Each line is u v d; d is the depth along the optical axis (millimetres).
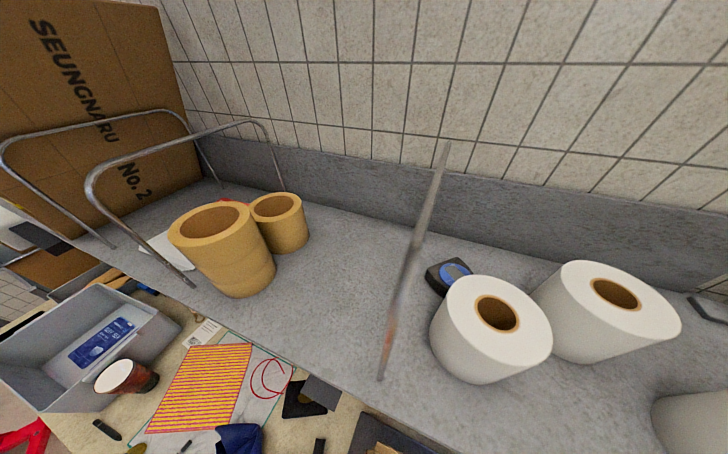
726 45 199
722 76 210
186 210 557
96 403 630
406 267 123
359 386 262
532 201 349
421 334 309
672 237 307
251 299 355
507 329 234
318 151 463
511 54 256
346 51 321
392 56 303
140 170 508
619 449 218
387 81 326
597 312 226
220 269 295
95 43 332
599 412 241
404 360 283
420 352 290
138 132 456
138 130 454
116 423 629
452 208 418
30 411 1304
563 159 305
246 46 376
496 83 279
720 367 273
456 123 328
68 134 367
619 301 255
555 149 301
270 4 319
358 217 525
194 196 611
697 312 329
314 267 406
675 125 243
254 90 429
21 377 636
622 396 251
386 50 301
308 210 550
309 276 390
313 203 575
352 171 454
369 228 492
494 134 318
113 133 419
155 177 551
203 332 829
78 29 310
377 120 372
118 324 851
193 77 467
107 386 585
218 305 348
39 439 1123
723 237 284
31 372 689
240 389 688
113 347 787
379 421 590
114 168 458
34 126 329
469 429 231
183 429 615
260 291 367
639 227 314
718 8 188
